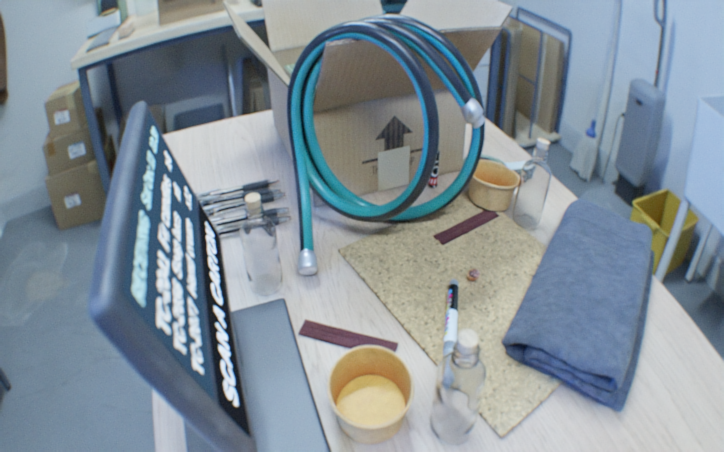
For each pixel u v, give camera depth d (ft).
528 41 8.934
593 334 1.273
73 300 5.810
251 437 0.878
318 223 1.945
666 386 1.210
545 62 8.572
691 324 1.393
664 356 1.307
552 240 1.708
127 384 4.788
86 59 5.093
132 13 6.894
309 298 1.614
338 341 1.454
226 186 2.191
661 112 5.816
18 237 7.013
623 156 6.610
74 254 6.625
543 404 1.242
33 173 7.388
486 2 2.052
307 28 2.533
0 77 5.797
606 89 7.484
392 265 1.716
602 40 7.244
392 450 1.167
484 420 1.219
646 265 1.497
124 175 0.824
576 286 1.440
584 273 1.485
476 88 1.560
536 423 1.196
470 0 2.151
